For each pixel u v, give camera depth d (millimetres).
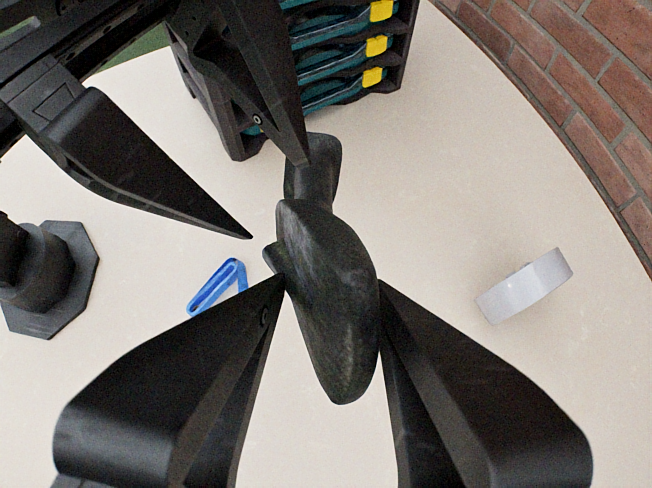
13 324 445
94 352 445
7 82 73
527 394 55
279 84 125
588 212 552
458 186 564
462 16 814
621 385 429
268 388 436
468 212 544
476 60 706
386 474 394
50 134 73
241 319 78
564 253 518
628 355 447
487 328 470
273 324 104
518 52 695
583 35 518
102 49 107
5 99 71
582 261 513
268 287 98
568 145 672
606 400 421
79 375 430
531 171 582
